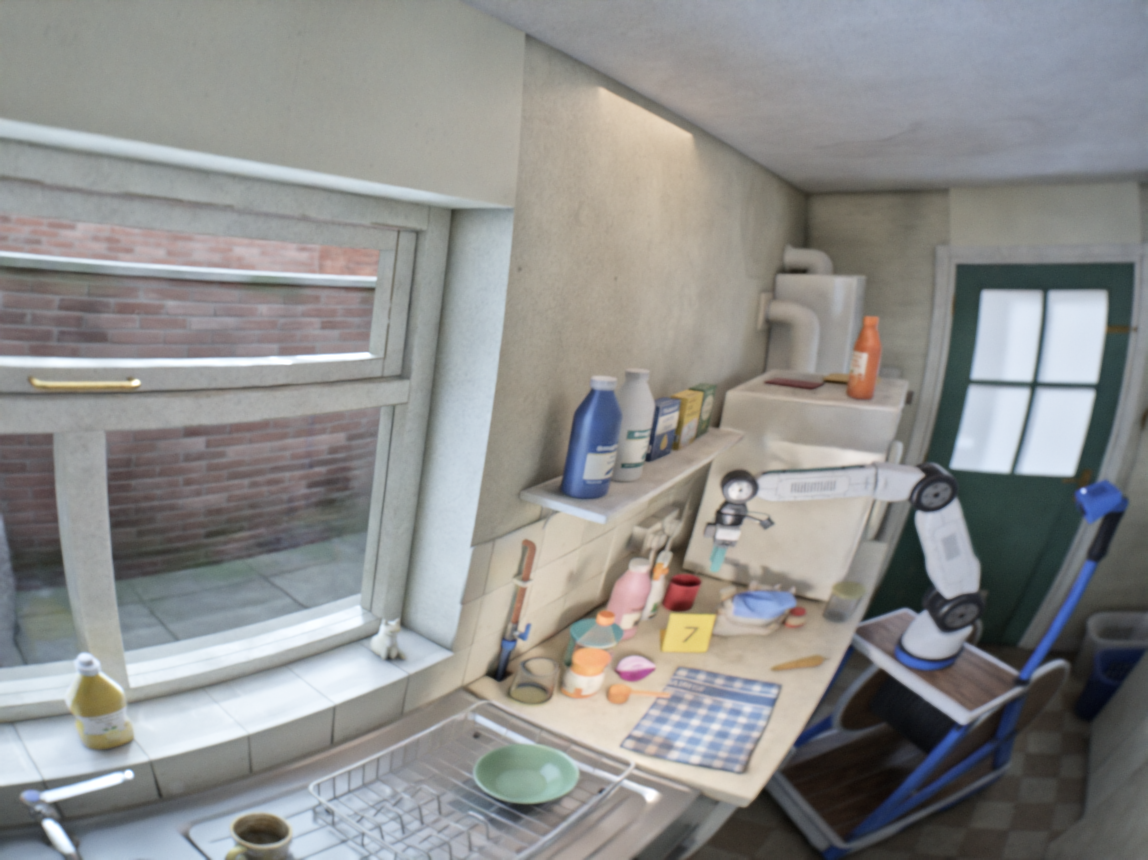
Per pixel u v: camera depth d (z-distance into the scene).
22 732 0.402
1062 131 0.981
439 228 0.996
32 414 0.565
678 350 1.352
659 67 1.066
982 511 1.449
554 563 1.001
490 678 0.851
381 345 0.945
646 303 1.227
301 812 0.427
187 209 0.733
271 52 0.653
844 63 0.896
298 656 0.747
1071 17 0.517
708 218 1.485
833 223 2.259
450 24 0.849
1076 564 1.010
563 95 1.034
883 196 2.111
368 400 0.883
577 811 0.426
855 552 1.079
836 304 1.784
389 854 0.339
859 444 1.096
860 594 0.891
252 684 0.652
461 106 0.856
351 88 0.727
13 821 0.255
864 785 0.549
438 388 0.965
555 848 0.339
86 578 0.564
